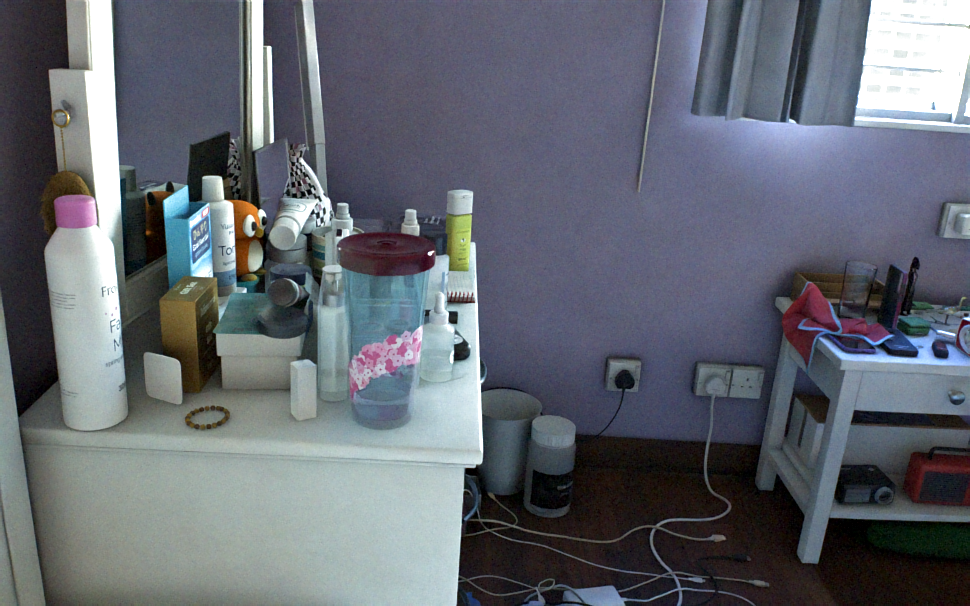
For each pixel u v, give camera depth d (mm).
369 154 2164
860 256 2233
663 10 2023
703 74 2016
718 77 2021
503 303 2292
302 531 945
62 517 944
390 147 2157
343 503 932
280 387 1006
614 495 2313
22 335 999
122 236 1009
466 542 2080
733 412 2389
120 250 1008
